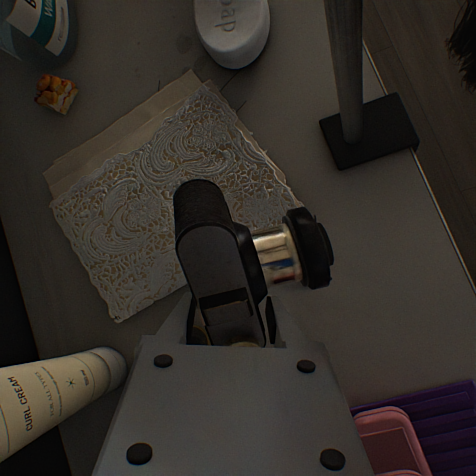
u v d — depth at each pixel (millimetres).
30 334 377
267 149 339
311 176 329
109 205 354
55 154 385
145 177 350
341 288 318
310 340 320
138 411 124
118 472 104
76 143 381
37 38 347
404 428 279
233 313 200
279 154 337
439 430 292
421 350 302
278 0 347
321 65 334
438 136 1125
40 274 380
